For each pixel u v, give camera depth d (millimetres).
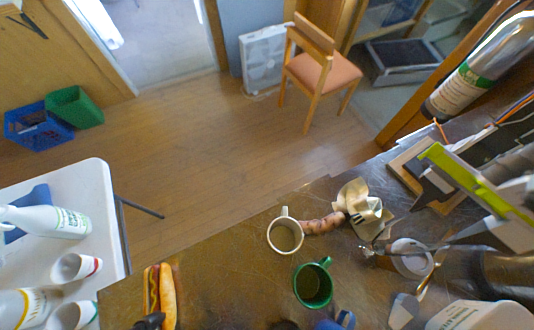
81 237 639
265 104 1907
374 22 1927
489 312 356
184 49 2276
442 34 2358
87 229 647
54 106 1570
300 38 1206
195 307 443
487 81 817
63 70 1516
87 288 593
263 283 464
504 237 248
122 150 1667
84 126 1723
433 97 1022
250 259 487
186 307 443
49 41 1351
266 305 445
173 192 1504
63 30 1337
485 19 858
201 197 1488
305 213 539
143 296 421
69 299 581
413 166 573
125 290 456
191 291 456
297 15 1167
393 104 1918
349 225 525
